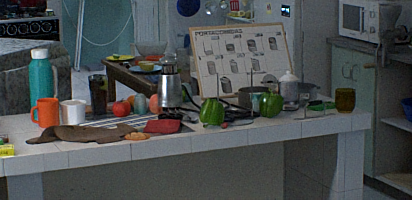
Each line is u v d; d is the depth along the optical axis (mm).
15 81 4477
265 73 3525
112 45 9758
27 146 2806
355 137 3228
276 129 3039
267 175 3618
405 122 4921
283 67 3558
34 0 6110
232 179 3556
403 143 5139
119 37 9773
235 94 3325
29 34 5934
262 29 3582
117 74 4925
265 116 3138
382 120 5021
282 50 3581
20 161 2694
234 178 3559
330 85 5582
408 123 4896
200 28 3499
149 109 3305
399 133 5113
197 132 2955
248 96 3294
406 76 5057
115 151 2816
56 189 3263
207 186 3516
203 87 3425
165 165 3425
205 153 3485
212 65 3465
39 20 5947
